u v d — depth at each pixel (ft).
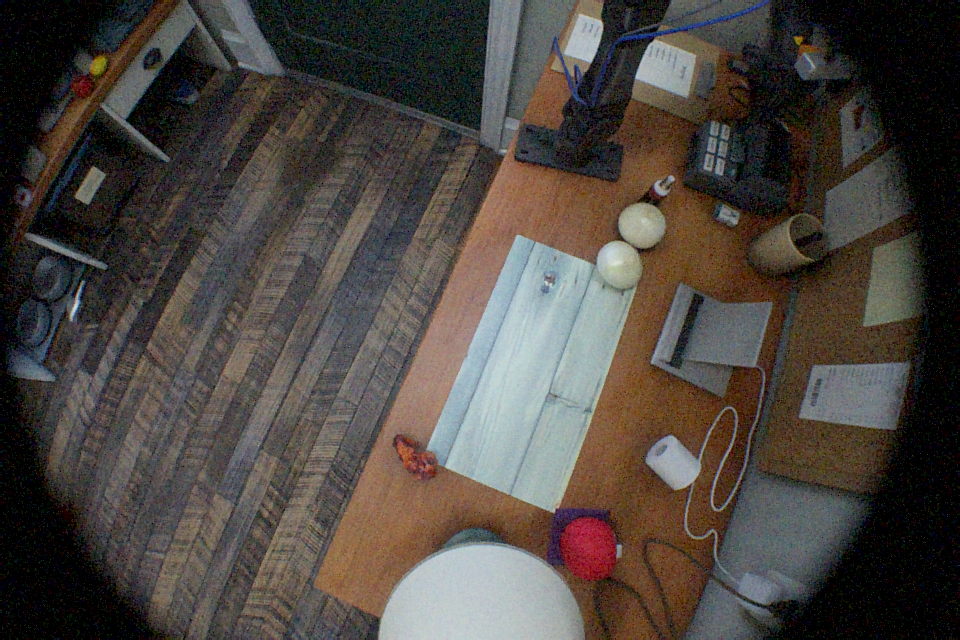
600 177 2.293
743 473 1.948
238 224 4.894
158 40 4.125
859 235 1.690
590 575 1.621
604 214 2.266
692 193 2.302
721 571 1.796
